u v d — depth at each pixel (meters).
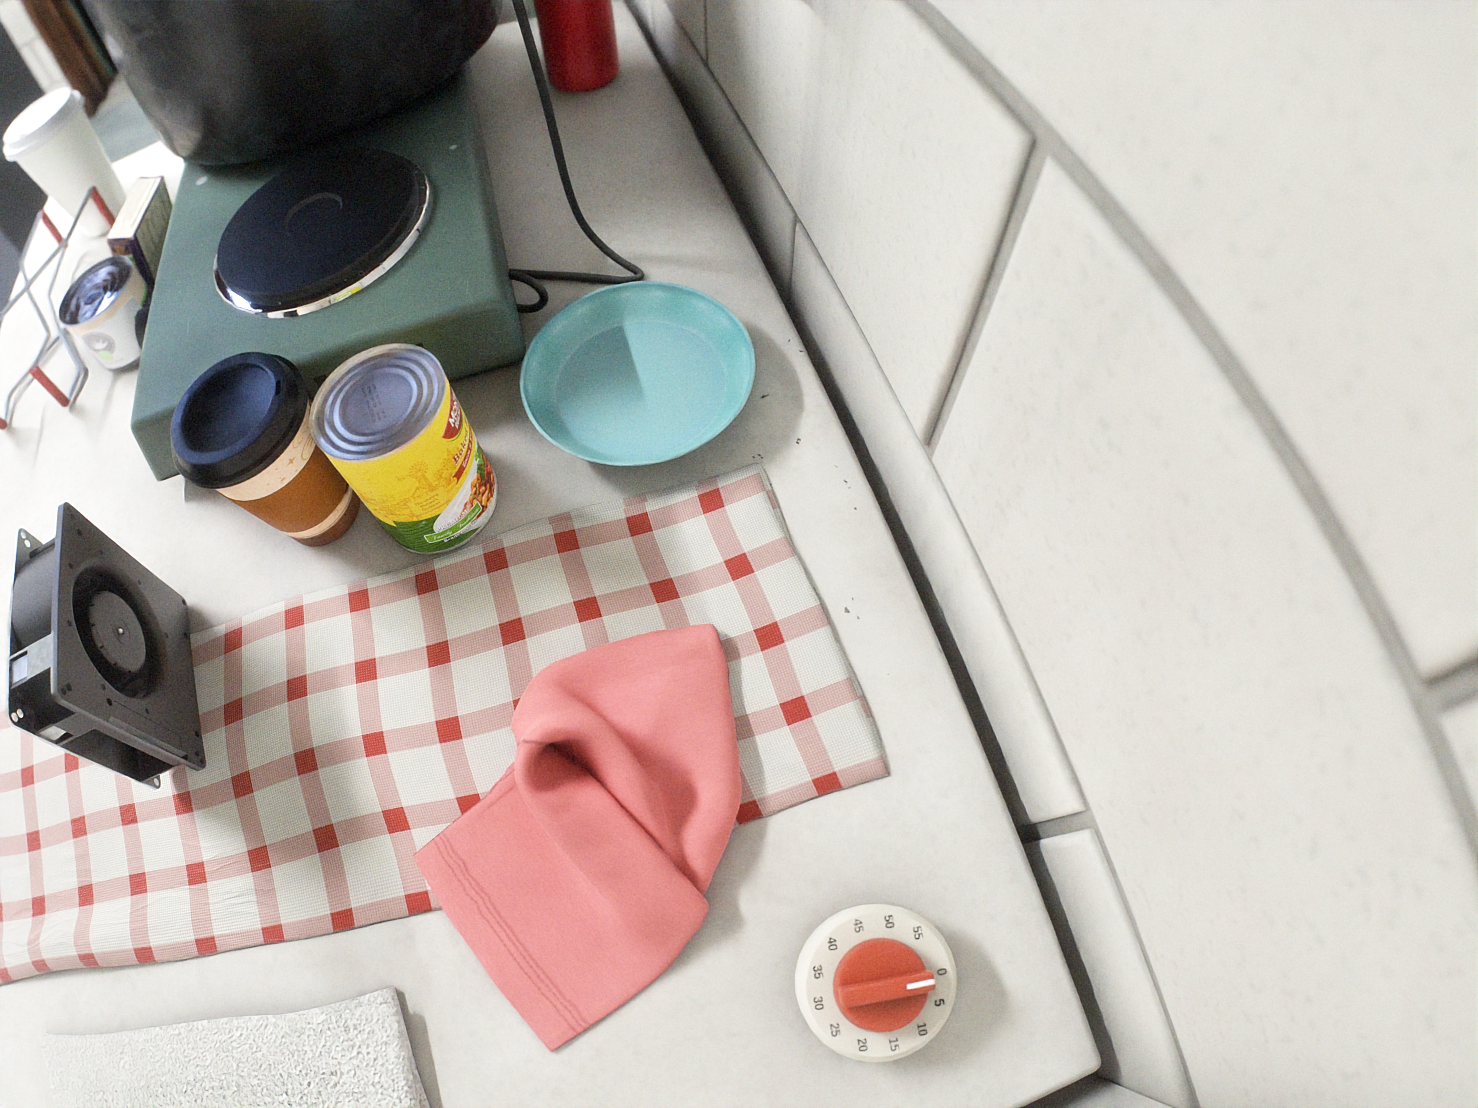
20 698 0.275
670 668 0.394
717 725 0.382
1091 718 0.302
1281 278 0.150
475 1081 0.320
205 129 0.445
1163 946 0.276
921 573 0.458
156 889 0.350
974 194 0.270
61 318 0.464
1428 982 0.138
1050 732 0.347
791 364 0.497
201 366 0.413
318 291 0.426
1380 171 0.113
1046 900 0.388
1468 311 0.104
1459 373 0.111
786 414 0.480
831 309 0.474
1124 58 0.170
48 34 1.712
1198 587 0.216
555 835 0.339
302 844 0.366
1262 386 0.167
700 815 0.363
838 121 0.364
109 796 0.371
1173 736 0.247
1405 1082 0.143
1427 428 0.122
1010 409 0.302
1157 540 0.231
